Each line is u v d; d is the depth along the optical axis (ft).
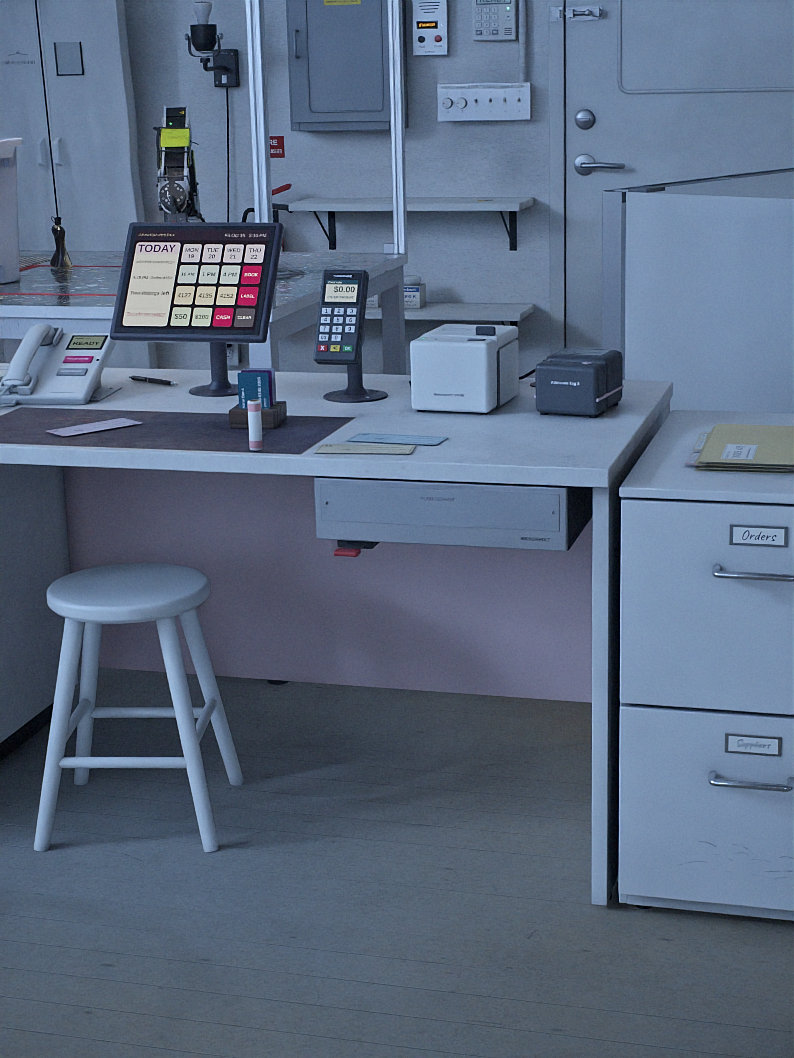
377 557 12.132
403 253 15.853
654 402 10.717
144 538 12.564
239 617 12.519
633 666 9.341
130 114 19.621
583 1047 8.497
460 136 19.196
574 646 11.915
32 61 19.524
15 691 12.068
